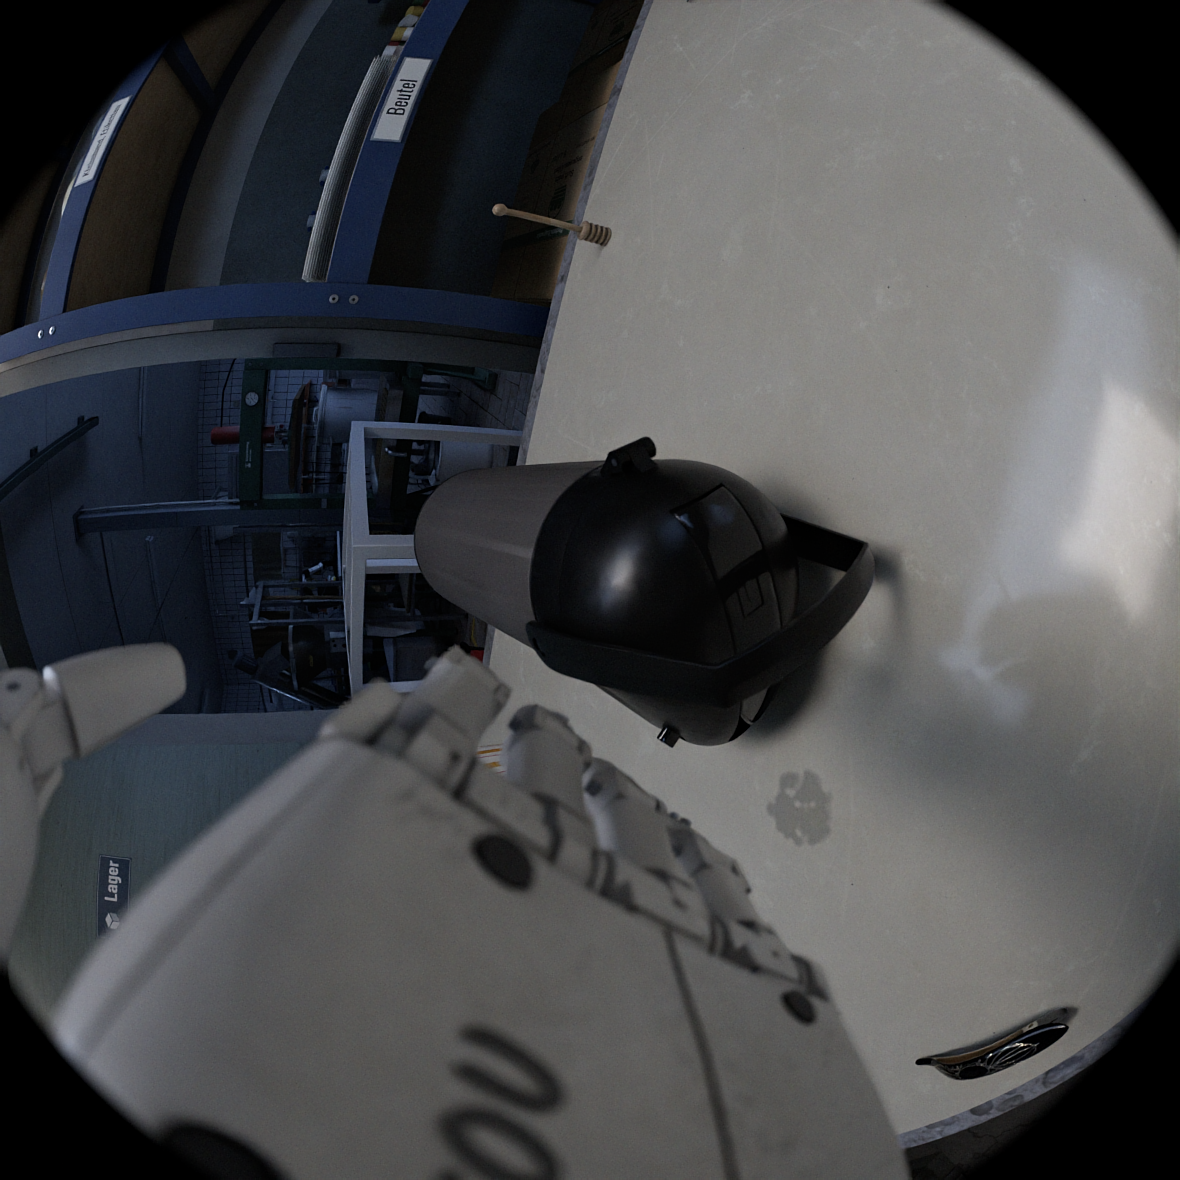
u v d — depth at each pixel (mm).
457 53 563
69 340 297
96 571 3140
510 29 552
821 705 242
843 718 229
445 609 4213
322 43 415
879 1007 177
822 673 242
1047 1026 74
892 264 178
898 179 156
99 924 526
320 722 1390
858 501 219
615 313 399
